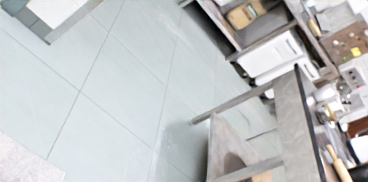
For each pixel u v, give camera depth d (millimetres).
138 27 2475
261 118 3697
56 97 1601
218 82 3198
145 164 1889
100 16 2162
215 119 2282
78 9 1549
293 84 1975
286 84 2014
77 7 1545
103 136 1729
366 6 3732
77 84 1745
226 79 3388
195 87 2777
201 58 3129
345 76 3780
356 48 3423
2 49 1480
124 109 1951
